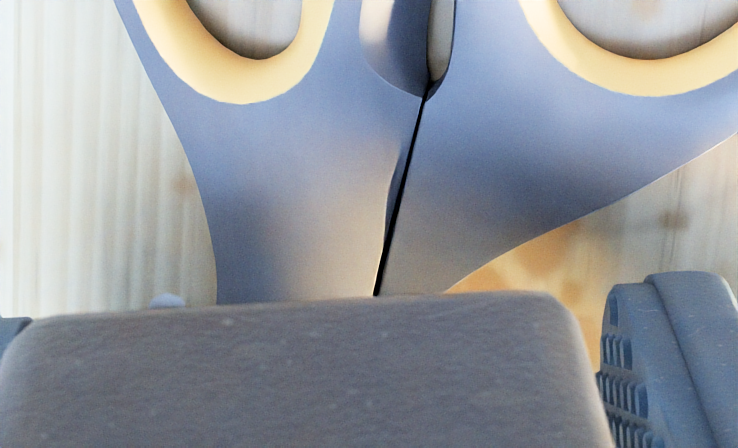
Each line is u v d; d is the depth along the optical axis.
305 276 0.203
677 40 0.204
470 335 0.095
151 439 0.086
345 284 0.204
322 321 0.097
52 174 0.221
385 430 0.086
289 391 0.090
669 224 0.211
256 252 0.203
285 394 0.090
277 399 0.089
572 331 0.096
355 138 0.198
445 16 0.207
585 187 0.197
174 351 0.094
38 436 0.087
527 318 0.096
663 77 0.194
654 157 0.194
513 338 0.094
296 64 0.196
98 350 0.095
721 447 0.137
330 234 0.201
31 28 0.215
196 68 0.199
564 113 0.194
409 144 0.199
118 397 0.090
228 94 0.198
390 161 0.199
